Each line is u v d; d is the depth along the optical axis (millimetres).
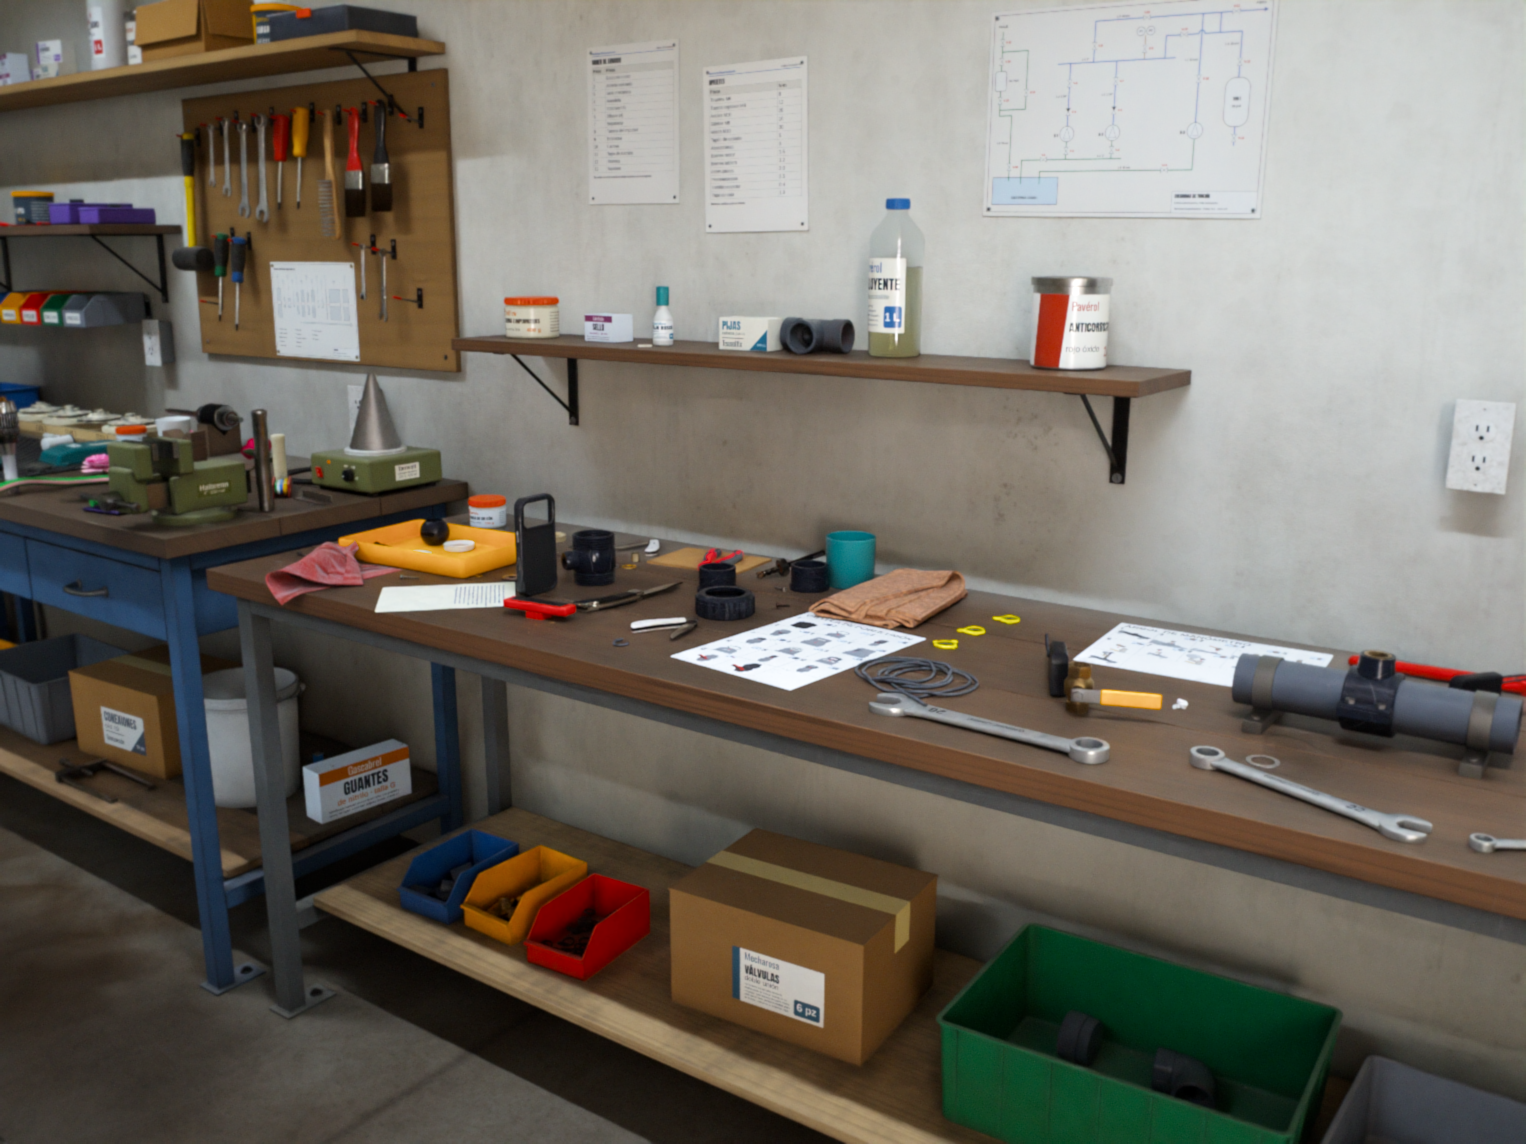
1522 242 1633
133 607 2436
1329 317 1783
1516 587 1714
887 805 2363
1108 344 1968
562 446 2649
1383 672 1463
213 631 2455
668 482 2509
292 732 2895
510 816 2816
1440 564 1762
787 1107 1866
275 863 2385
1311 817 1296
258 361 3174
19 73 3345
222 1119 2159
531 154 2547
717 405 2407
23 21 3500
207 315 3229
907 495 2217
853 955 1923
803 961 1973
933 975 2207
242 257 3050
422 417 2872
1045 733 1522
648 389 2493
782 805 2503
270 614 2235
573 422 2604
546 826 2769
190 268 3135
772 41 2194
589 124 2447
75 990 2529
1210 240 1854
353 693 3210
